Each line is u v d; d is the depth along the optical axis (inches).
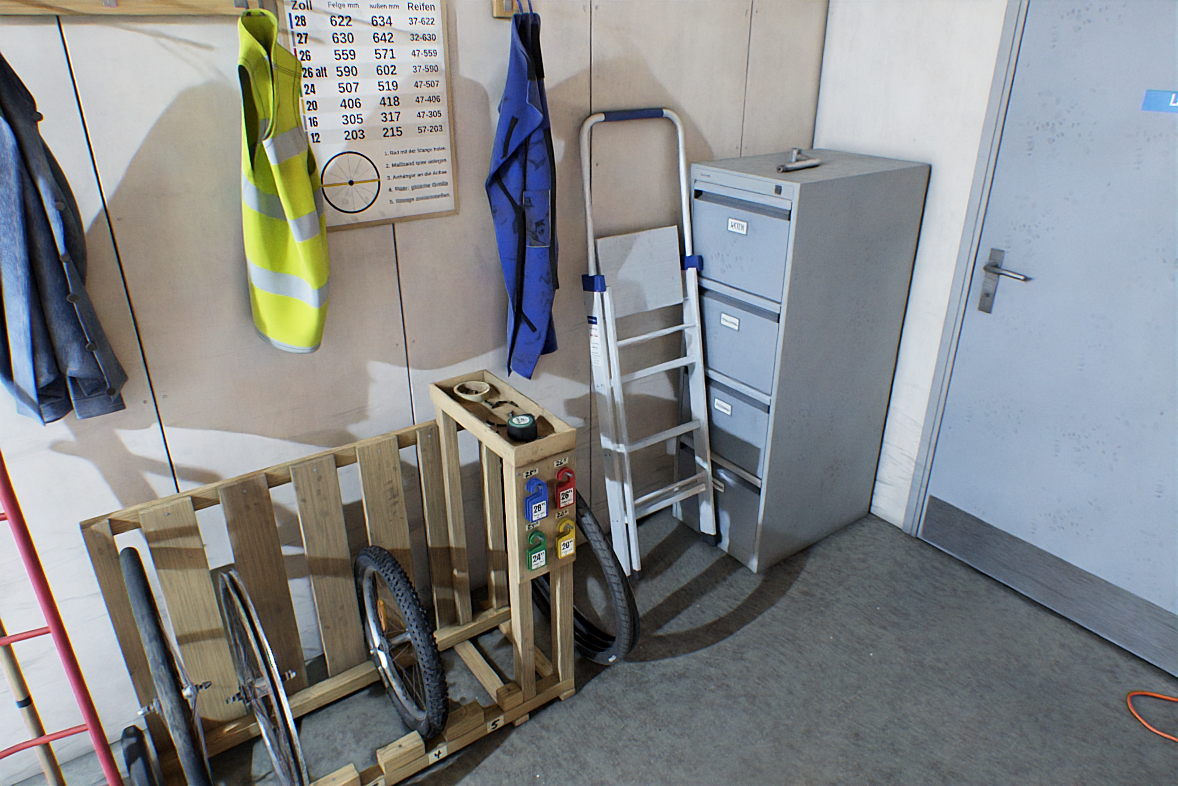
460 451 92.98
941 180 96.41
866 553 109.32
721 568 106.27
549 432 74.31
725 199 94.38
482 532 99.44
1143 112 77.04
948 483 105.97
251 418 76.59
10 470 65.66
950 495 106.17
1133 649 90.81
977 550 104.75
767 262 89.82
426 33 73.27
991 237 92.82
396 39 71.85
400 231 79.00
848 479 111.08
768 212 88.82
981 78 89.37
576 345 97.90
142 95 62.09
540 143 78.72
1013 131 87.72
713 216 95.10
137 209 64.65
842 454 107.72
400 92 73.76
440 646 90.35
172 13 60.69
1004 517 100.38
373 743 79.92
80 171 61.37
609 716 83.23
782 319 90.11
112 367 62.24
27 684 72.51
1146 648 89.55
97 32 58.96
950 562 107.43
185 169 65.73
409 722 79.07
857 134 104.43
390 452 79.42
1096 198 82.48
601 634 93.30
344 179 73.51
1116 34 77.24
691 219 98.41
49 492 68.05
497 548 91.26
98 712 77.57
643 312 102.74
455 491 84.72
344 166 73.09
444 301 84.75
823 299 92.83
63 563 70.77
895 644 93.02
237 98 66.19
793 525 106.56
